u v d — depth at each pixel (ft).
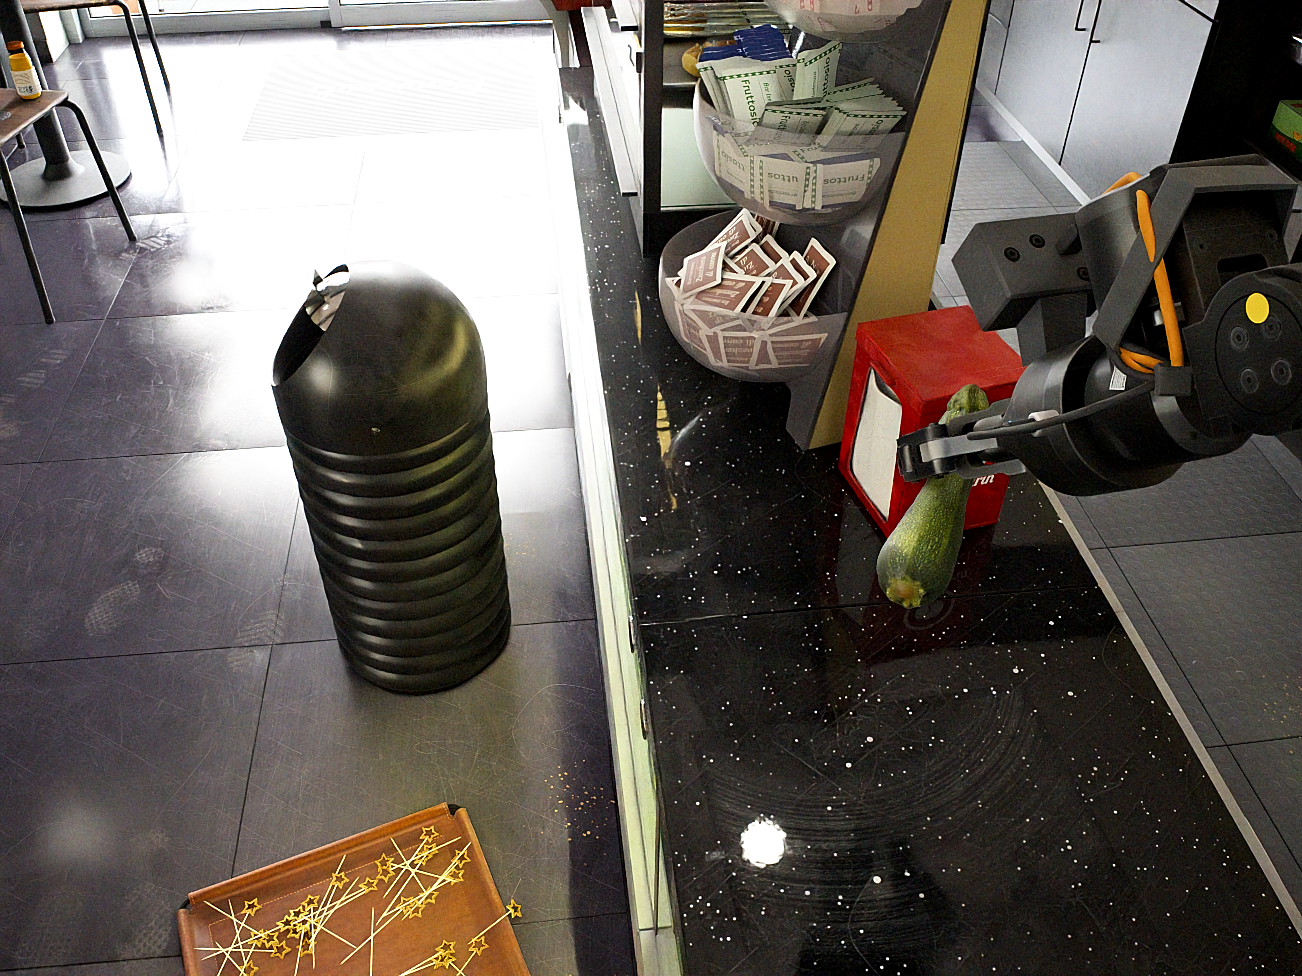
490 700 6.424
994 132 12.760
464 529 5.790
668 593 2.872
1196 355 1.358
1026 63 11.942
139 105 13.102
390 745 6.173
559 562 7.294
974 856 2.304
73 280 9.977
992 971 2.114
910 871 2.276
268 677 6.527
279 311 9.599
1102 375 1.589
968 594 2.884
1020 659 2.716
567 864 5.633
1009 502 3.161
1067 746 2.519
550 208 8.799
